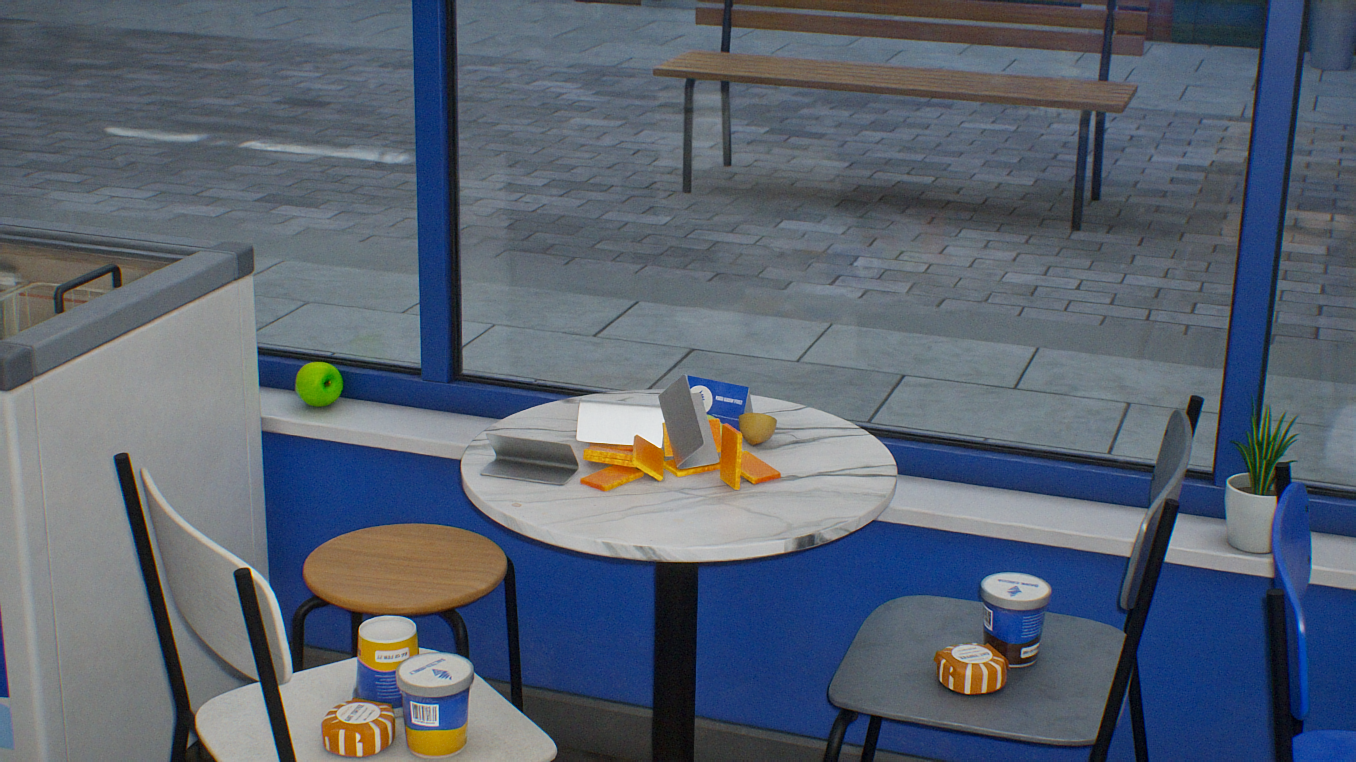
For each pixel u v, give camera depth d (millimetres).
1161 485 2804
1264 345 2988
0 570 2840
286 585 3582
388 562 3102
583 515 2557
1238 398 3023
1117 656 2841
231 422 3315
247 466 3383
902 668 2795
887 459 2768
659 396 2757
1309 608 2982
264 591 2217
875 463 2752
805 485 2670
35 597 2854
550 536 2514
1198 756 3112
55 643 2915
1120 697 2525
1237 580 3005
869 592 3210
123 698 3105
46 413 2826
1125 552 3006
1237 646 3036
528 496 2614
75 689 2978
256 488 3421
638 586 3346
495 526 3401
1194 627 3049
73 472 2906
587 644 3413
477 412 3461
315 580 3034
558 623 3419
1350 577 2906
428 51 3284
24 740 2925
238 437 3343
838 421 2910
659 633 2817
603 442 2763
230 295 3263
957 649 2759
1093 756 2560
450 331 3452
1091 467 3142
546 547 3381
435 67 3289
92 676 3016
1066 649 2860
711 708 3372
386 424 3409
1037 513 3089
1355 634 2971
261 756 2530
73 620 2951
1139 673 3101
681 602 2790
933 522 3093
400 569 3078
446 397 3472
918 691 2727
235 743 2559
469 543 3175
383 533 3206
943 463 3209
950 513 3084
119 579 3054
